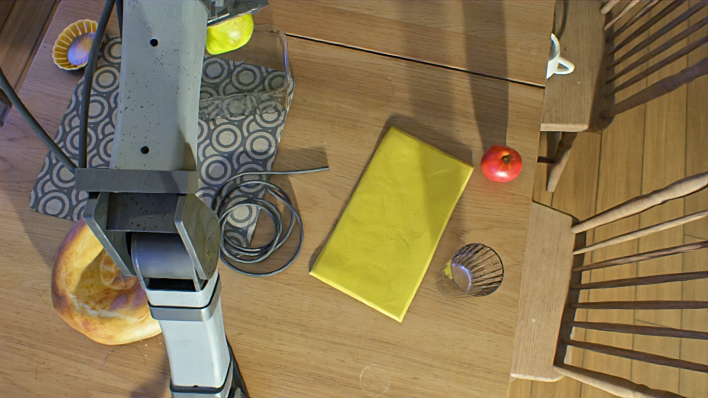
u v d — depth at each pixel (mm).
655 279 844
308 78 866
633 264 1541
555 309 1057
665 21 1801
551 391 1431
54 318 743
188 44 397
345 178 814
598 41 1250
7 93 362
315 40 891
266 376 724
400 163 818
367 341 740
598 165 1635
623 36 1780
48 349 731
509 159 769
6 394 712
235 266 770
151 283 477
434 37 893
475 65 878
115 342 712
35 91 852
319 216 795
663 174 1629
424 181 810
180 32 395
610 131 1671
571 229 1106
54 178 802
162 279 485
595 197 1603
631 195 1606
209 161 814
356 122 843
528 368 1022
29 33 1750
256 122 835
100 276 740
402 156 821
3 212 789
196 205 405
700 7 972
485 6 914
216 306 499
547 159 1449
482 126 844
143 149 390
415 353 736
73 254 725
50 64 867
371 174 813
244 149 821
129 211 393
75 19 894
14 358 726
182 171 375
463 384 725
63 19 894
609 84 1215
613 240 965
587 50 1242
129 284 745
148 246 426
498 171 768
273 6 907
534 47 890
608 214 989
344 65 874
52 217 788
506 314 754
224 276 765
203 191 799
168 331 505
